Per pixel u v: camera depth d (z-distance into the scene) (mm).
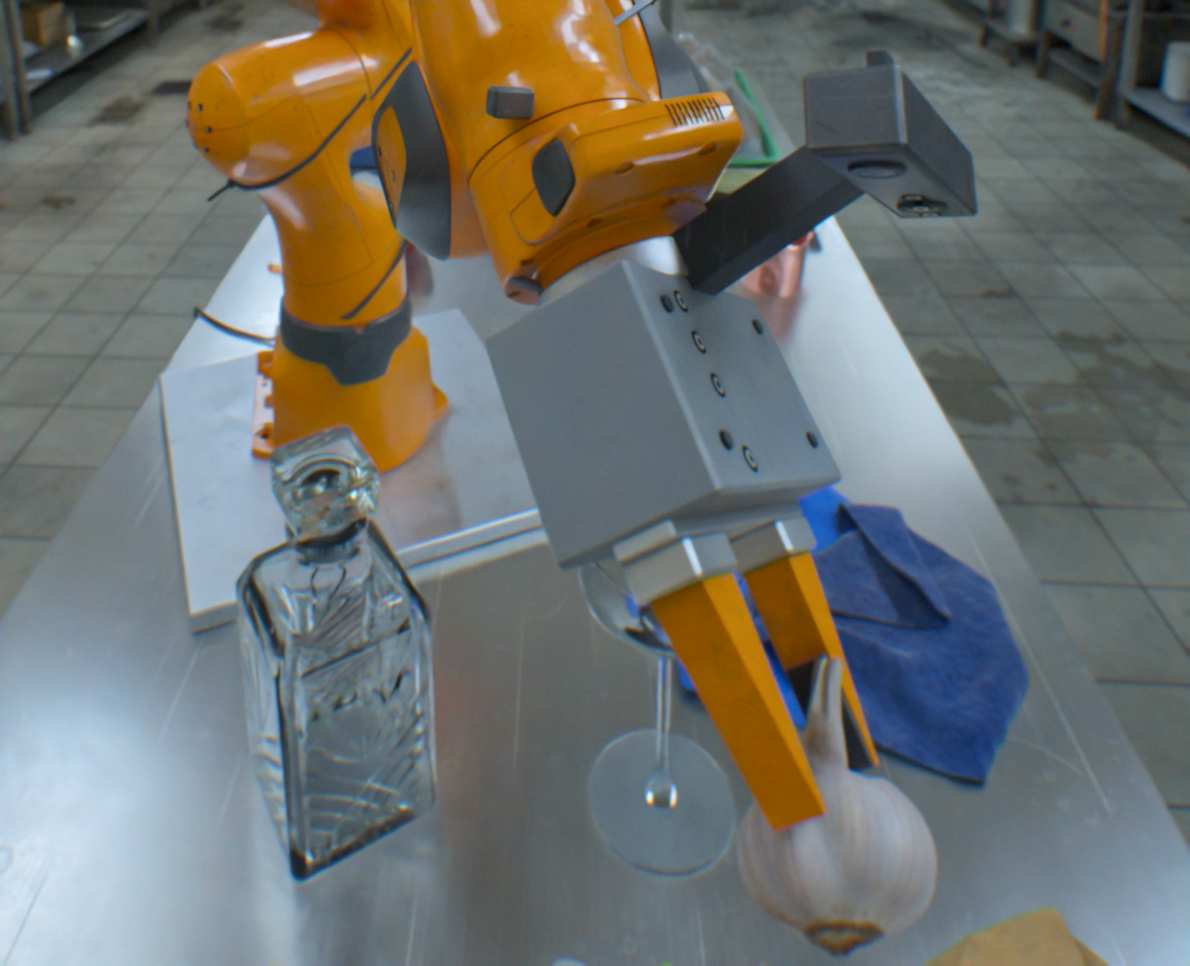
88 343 2612
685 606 302
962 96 4354
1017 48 4709
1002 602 773
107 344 2606
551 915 570
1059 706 689
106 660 736
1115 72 3984
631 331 326
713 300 387
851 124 312
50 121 4222
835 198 366
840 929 284
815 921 286
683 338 339
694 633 300
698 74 538
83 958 553
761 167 1568
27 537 1963
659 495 304
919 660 704
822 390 1032
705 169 365
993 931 551
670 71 529
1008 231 3137
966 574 781
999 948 541
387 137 496
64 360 2540
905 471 915
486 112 398
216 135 782
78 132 4092
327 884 588
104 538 851
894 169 324
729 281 386
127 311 2760
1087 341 2552
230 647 745
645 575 305
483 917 570
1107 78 3992
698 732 675
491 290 1234
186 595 775
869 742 333
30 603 787
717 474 299
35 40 4573
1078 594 1793
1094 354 2498
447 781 645
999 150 3766
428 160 458
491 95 393
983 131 3955
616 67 427
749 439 336
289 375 897
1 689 714
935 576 782
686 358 331
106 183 3596
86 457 2185
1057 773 644
